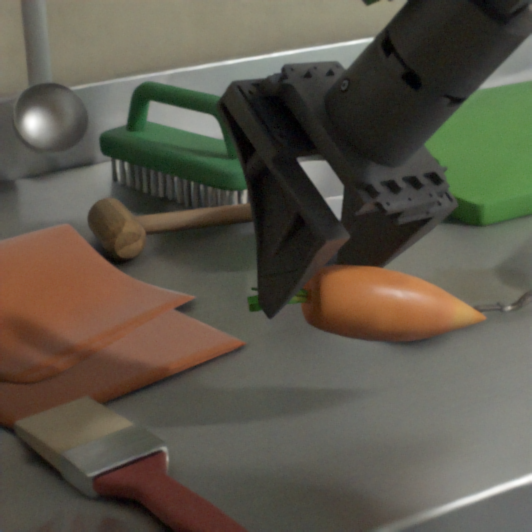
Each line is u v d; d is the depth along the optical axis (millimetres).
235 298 961
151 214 1141
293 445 758
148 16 1290
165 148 1154
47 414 776
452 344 873
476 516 702
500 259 1009
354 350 872
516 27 648
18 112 1191
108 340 887
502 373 830
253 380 837
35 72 1180
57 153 1173
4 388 831
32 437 754
